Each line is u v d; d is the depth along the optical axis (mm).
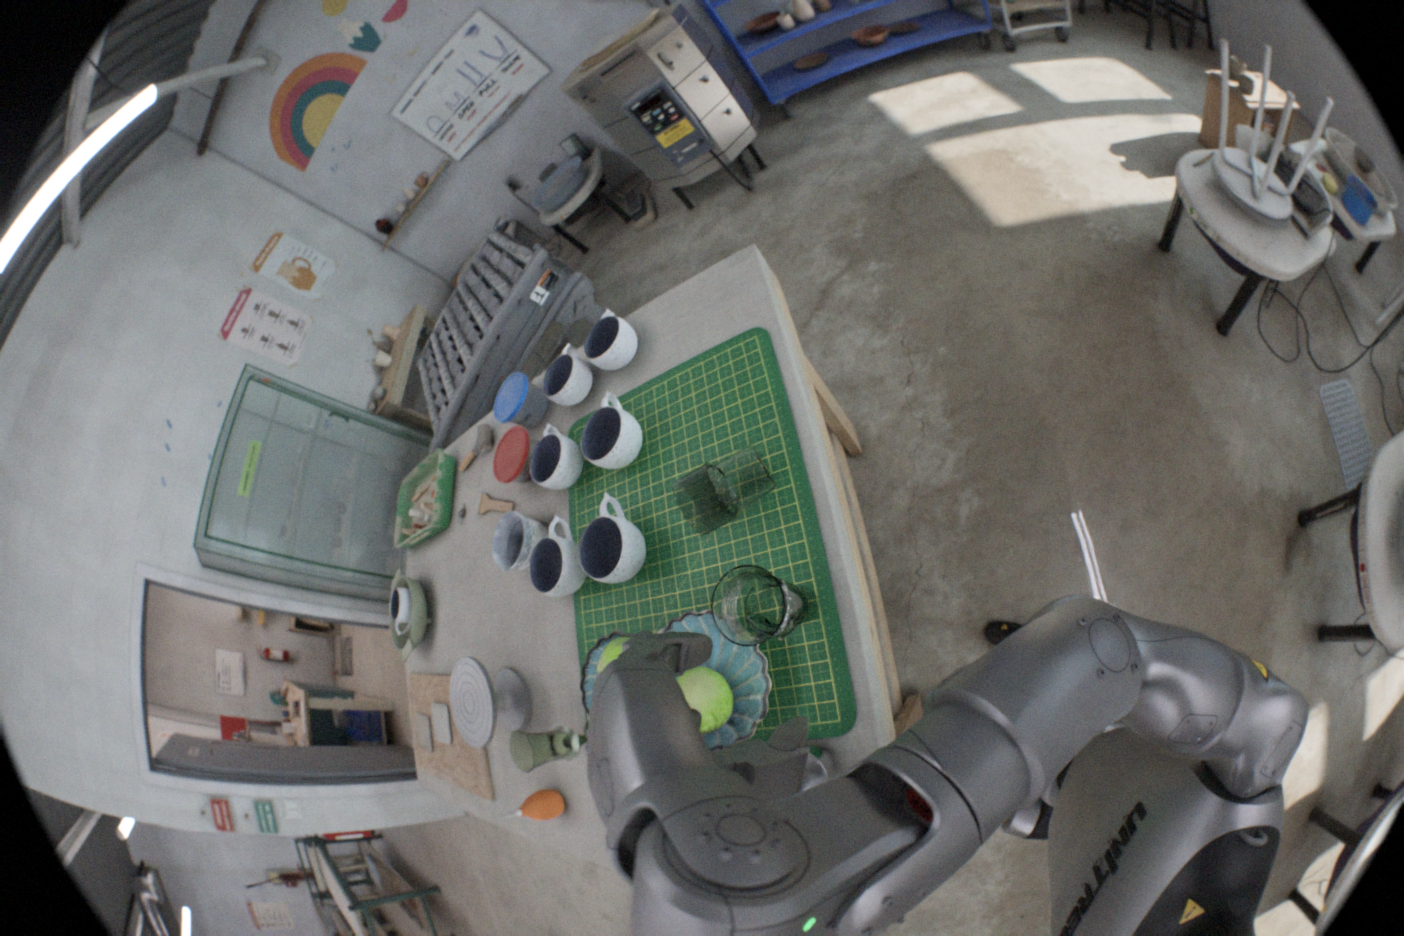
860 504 1366
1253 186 336
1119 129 994
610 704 164
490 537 919
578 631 698
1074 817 223
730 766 161
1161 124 843
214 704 2364
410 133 1926
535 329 1538
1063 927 128
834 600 498
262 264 1663
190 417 1199
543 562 719
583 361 818
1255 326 638
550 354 2499
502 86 1862
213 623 2766
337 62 1150
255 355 1644
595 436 729
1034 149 1247
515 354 1545
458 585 957
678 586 618
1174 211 719
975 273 1321
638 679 176
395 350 2463
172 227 897
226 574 1285
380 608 2132
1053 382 1104
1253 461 635
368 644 3426
